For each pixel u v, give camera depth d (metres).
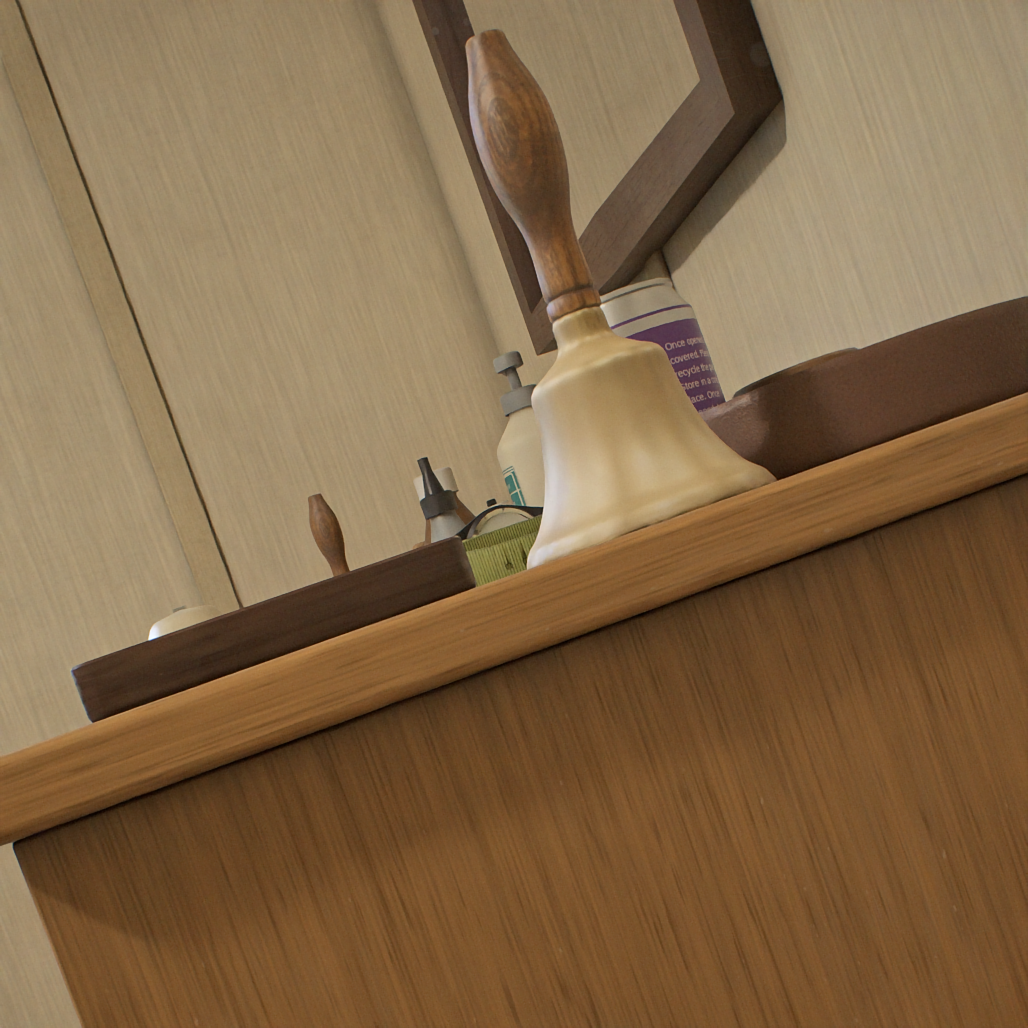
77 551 1.727
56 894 0.446
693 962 0.480
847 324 0.973
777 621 0.484
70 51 1.723
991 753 0.497
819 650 0.487
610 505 0.493
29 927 1.720
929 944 0.494
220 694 0.442
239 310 1.757
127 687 0.474
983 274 0.812
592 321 0.514
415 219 1.793
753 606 0.483
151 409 1.735
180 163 1.745
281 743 0.448
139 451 1.739
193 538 1.744
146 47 1.738
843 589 0.488
